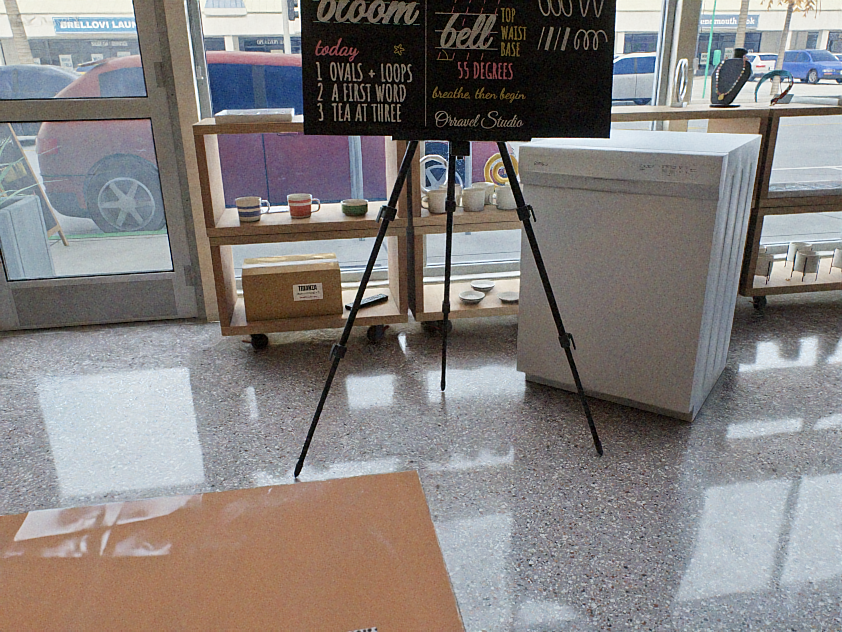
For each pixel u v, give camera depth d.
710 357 2.278
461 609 1.464
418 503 0.574
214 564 0.507
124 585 0.488
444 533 1.704
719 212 1.939
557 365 2.344
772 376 2.525
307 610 0.462
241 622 0.453
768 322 3.050
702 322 2.035
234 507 0.573
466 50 1.693
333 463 2.015
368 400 2.395
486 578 1.552
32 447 2.129
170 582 0.490
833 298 3.344
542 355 2.366
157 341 2.952
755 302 3.171
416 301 2.815
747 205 2.334
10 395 2.478
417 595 0.474
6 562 0.513
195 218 2.996
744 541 1.658
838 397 2.359
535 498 1.836
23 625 0.454
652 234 2.021
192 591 0.481
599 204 2.085
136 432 2.208
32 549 0.526
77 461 2.048
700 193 1.892
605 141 2.193
